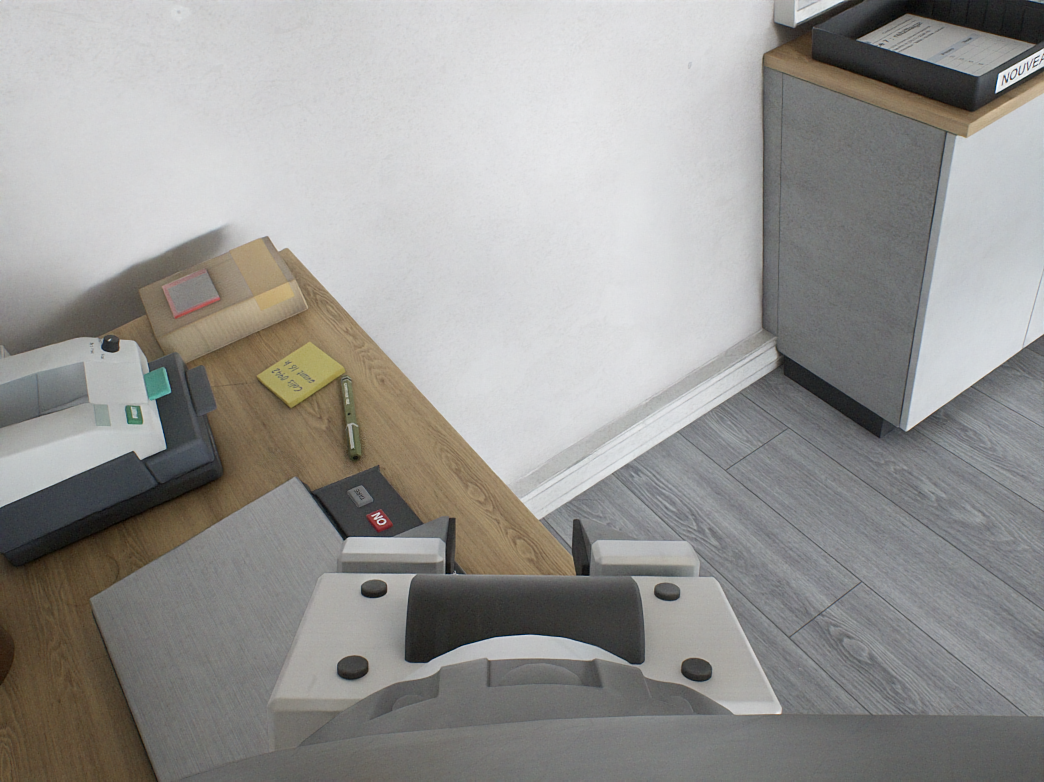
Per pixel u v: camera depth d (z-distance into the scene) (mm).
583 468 1959
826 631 1661
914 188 1532
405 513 838
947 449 1917
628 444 2005
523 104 1440
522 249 1597
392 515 836
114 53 1080
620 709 111
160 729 690
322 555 788
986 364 1929
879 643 1626
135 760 725
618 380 1941
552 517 1967
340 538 799
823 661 1620
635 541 231
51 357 934
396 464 917
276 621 745
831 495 1882
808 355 2034
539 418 1861
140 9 1071
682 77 1596
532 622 179
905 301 1687
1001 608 1635
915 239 1588
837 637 1649
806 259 1870
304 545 800
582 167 1576
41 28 1026
